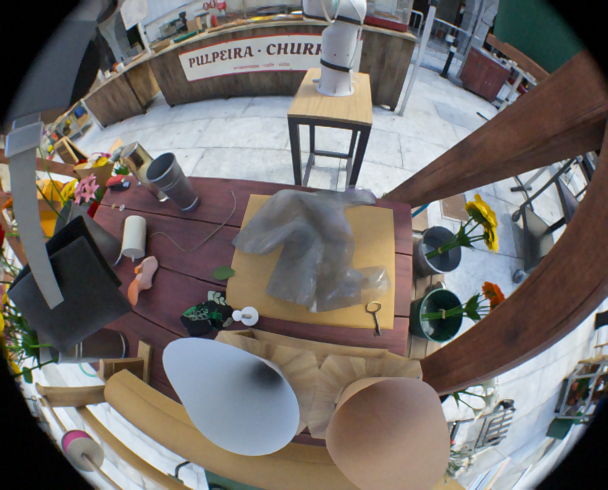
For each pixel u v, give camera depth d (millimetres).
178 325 399
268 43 1291
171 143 1670
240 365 247
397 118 1786
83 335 86
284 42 1280
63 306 66
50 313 53
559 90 64
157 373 343
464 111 2027
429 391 156
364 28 1052
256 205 523
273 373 332
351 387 198
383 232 495
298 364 236
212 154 1567
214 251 474
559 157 124
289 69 1554
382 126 1714
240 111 1817
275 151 1558
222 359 200
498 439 508
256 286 443
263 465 164
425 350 808
